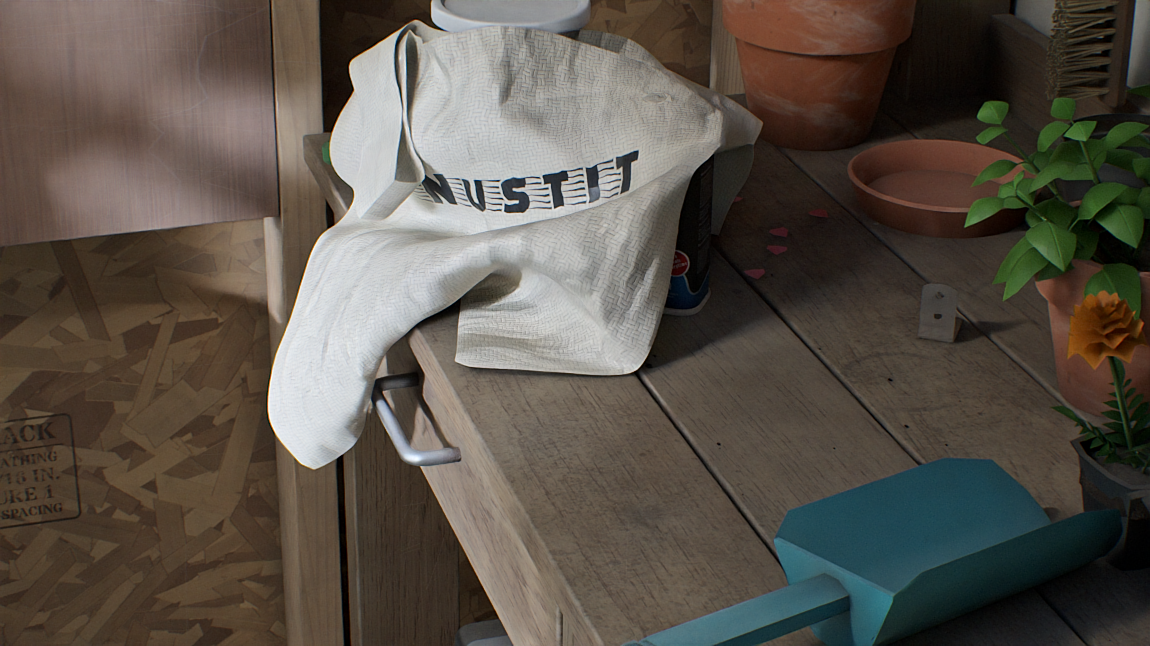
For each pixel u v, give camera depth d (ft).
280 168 5.625
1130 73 5.268
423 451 4.475
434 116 4.585
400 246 4.511
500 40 4.503
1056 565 3.486
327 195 5.251
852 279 4.722
